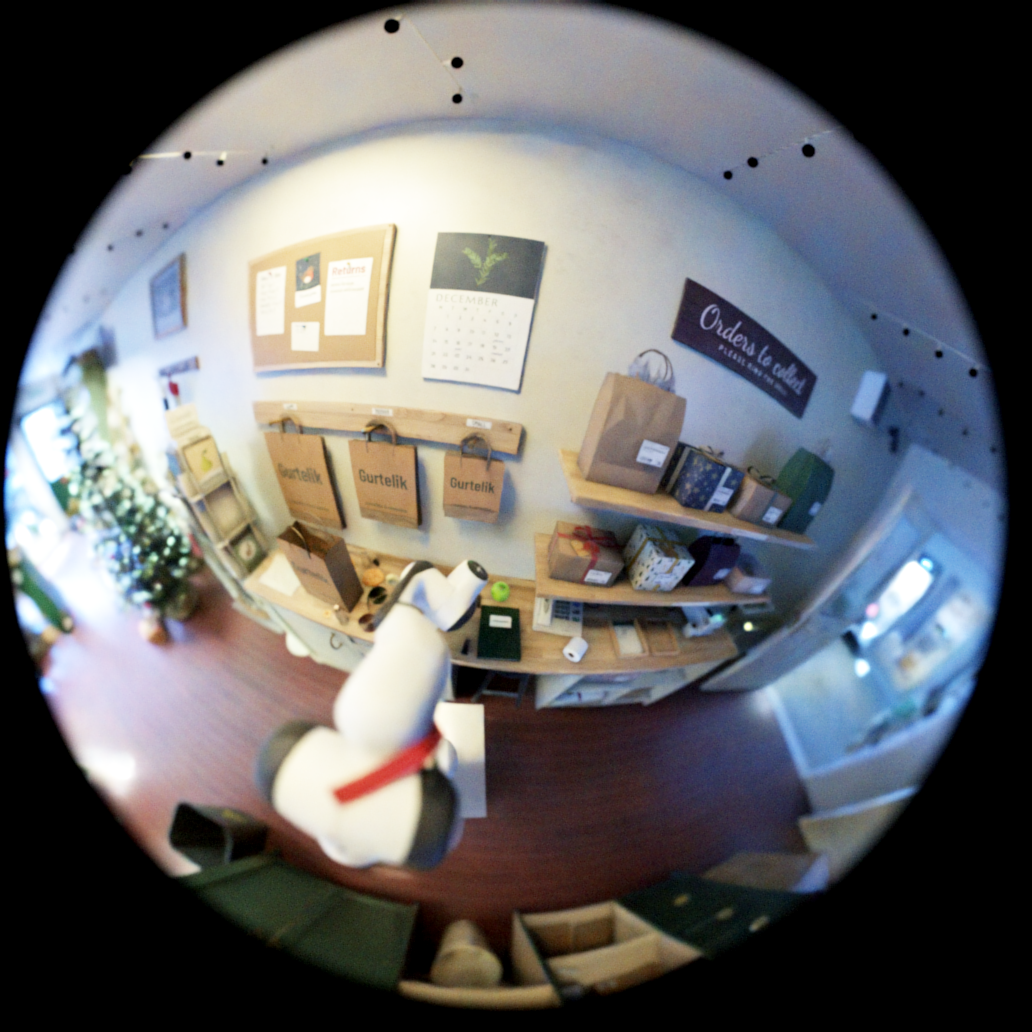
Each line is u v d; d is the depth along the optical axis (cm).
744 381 49.8
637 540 71.8
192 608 93.8
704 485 47.5
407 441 69.2
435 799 12.0
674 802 65.7
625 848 48.0
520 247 39.2
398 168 25.5
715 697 124.1
